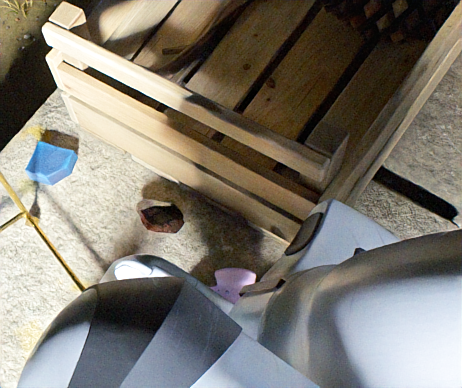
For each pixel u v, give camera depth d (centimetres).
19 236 76.8
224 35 80.1
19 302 73.6
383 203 67.2
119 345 22.5
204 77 77.3
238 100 75.0
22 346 71.5
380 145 59.3
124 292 24.7
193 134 61.9
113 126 72.1
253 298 35.9
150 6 77.8
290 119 72.4
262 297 34.8
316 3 78.0
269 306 33.1
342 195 57.1
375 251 27.9
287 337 31.0
